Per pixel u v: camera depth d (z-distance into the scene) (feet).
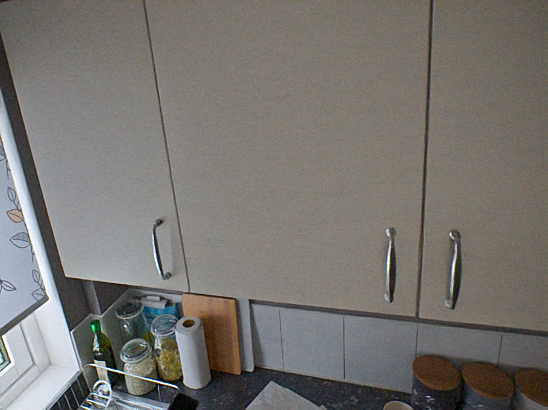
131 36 2.380
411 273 2.238
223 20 2.151
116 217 2.903
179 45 2.289
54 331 3.914
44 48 2.640
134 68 2.444
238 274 2.676
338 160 2.178
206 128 2.403
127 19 2.352
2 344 3.705
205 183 2.533
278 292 2.608
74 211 3.041
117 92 2.546
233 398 3.827
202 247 2.709
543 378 3.042
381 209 2.181
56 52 2.615
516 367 3.218
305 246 2.425
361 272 2.348
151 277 2.976
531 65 1.726
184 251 2.778
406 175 2.074
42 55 2.665
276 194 2.380
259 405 3.705
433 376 3.195
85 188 2.920
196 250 2.736
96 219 2.983
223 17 2.145
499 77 1.784
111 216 2.918
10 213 3.289
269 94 2.195
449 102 1.890
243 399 3.802
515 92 1.780
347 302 2.448
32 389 3.797
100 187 2.863
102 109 2.632
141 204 2.777
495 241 2.020
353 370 3.807
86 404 3.944
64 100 2.723
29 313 3.457
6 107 3.163
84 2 2.418
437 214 2.081
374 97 2.005
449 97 1.883
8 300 3.265
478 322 2.191
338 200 2.253
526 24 1.685
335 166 2.195
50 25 2.563
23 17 2.619
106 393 3.849
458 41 1.795
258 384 3.968
